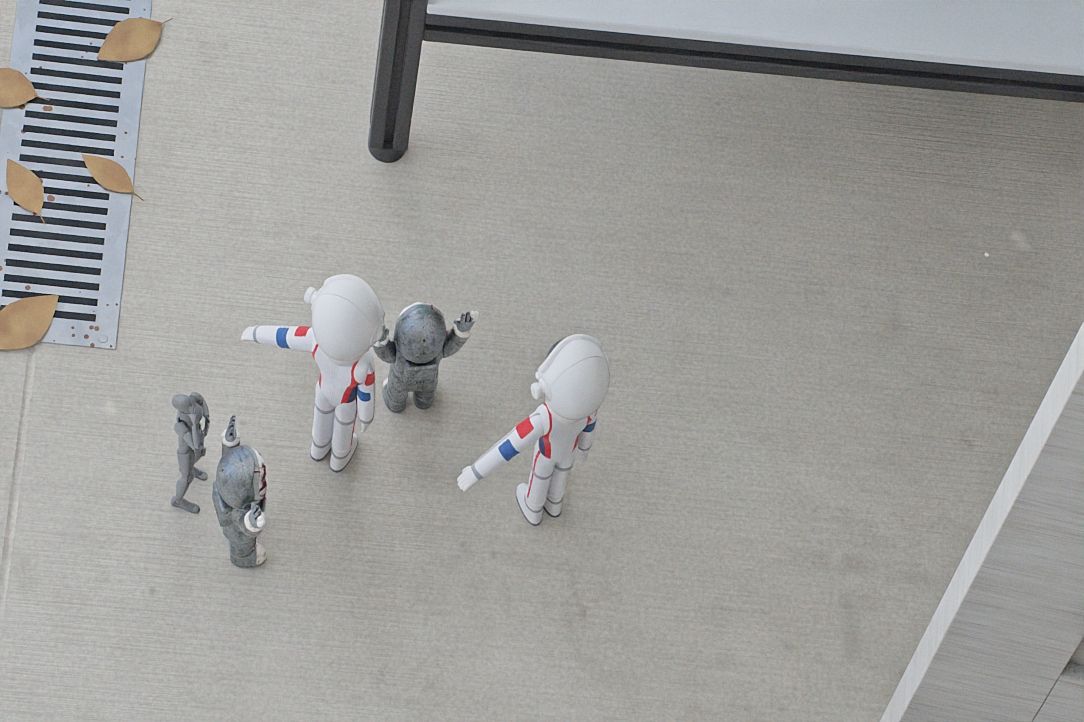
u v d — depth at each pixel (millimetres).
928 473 2685
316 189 2735
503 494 2610
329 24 2827
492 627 2546
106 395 2599
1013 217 2836
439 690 2510
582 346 2396
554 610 2562
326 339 2394
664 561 2602
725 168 2815
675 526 2620
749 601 2595
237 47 2798
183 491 2533
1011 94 2671
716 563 2608
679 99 2846
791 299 2754
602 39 2604
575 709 2520
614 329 2710
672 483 2641
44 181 2693
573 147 2800
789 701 2554
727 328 2728
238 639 2506
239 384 2624
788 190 2813
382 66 2638
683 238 2769
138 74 2765
